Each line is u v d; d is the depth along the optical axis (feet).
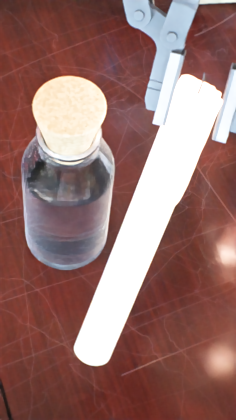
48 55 2.891
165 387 2.354
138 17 1.365
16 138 2.722
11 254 2.525
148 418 2.308
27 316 2.433
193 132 1.411
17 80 2.833
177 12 1.359
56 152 2.073
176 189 1.475
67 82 2.024
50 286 2.483
